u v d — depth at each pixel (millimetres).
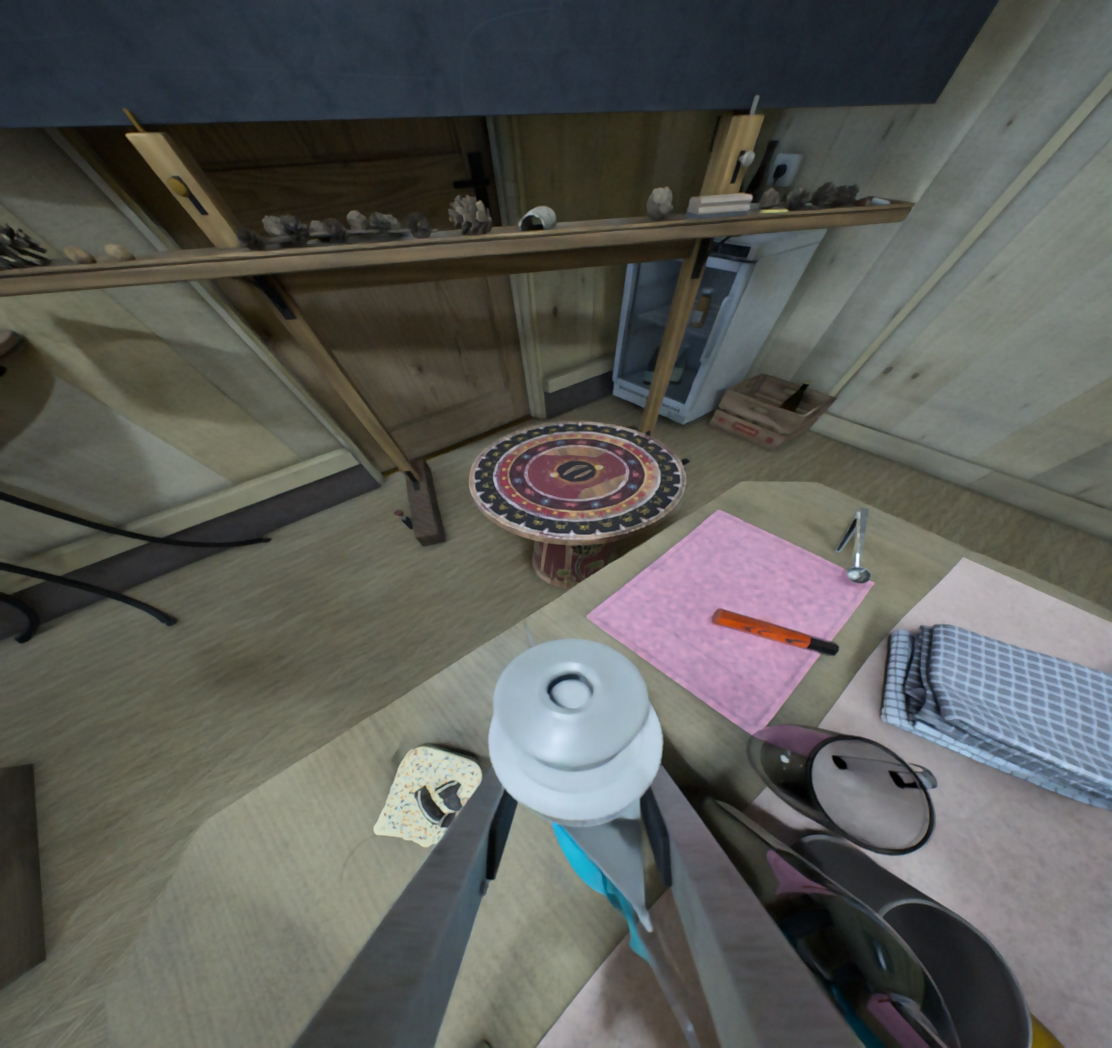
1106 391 1075
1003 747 285
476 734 349
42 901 743
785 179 1200
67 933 713
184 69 470
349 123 794
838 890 152
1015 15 793
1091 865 281
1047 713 297
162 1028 239
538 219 1111
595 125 1008
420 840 271
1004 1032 179
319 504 1436
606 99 586
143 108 490
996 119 892
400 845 296
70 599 1149
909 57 628
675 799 84
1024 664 326
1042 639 400
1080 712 296
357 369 1212
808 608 425
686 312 1005
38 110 472
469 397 1584
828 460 1623
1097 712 295
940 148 975
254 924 269
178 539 1205
